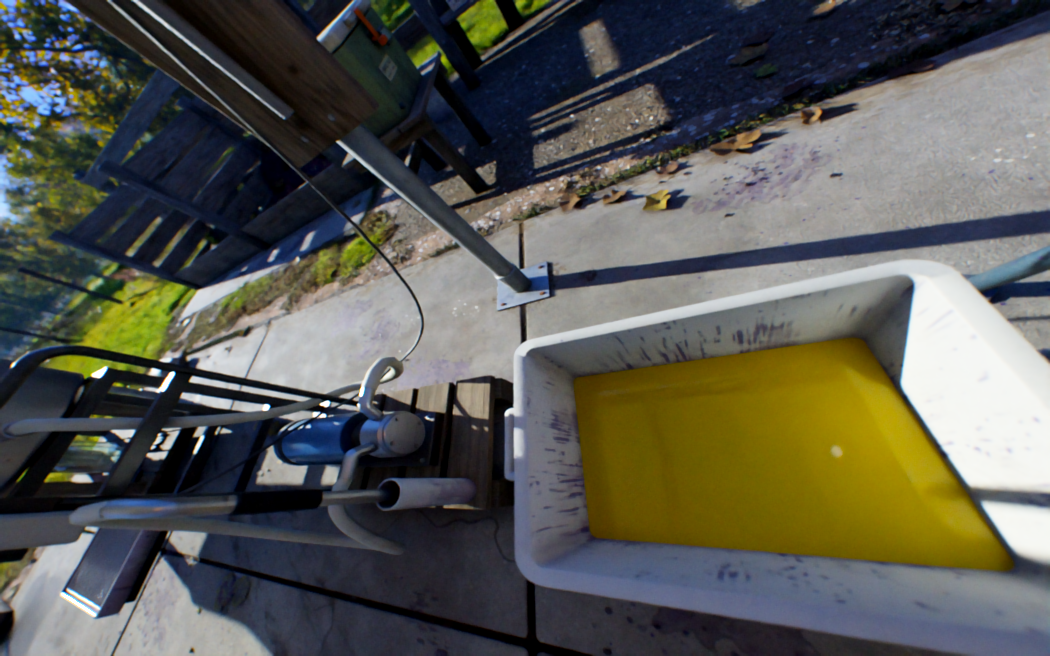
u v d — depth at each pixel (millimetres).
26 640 1611
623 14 1628
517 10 2310
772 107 902
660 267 837
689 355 553
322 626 828
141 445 623
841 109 796
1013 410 284
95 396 812
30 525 458
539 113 1570
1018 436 287
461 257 1313
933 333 344
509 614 636
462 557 735
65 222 10610
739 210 803
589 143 1250
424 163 2010
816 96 846
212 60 417
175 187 2472
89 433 1992
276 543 1056
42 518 468
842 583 311
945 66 721
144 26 361
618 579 341
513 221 1263
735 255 754
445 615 694
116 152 3258
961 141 637
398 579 786
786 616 274
